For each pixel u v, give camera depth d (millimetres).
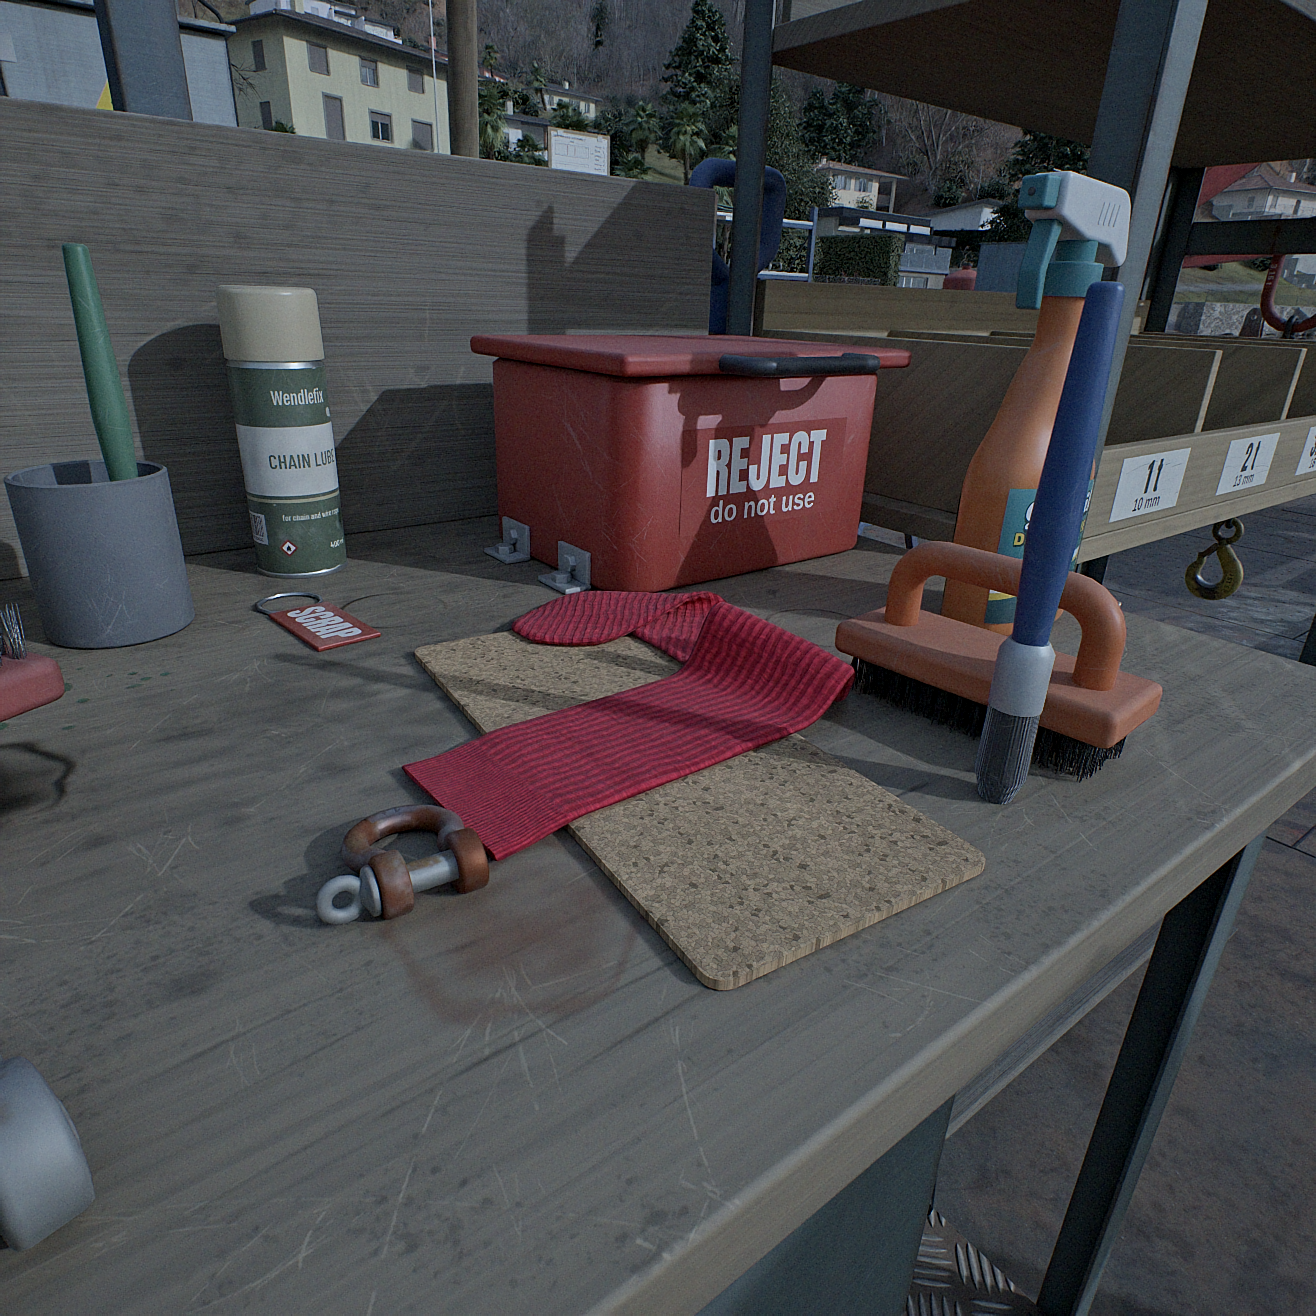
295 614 551
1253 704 479
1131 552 4084
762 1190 210
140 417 618
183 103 825
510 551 689
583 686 460
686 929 286
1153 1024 648
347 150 643
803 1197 226
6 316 555
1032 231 481
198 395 636
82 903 296
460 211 707
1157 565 3891
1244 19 679
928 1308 794
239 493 676
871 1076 240
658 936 290
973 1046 267
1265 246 1333
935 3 682
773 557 679
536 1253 193
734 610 459
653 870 315
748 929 287
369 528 749
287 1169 210
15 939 279
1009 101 977
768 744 407
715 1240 203
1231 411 990
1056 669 413
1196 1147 1180
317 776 377
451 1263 191
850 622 464
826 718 445
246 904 298
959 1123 1033
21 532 475
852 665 474
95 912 292
